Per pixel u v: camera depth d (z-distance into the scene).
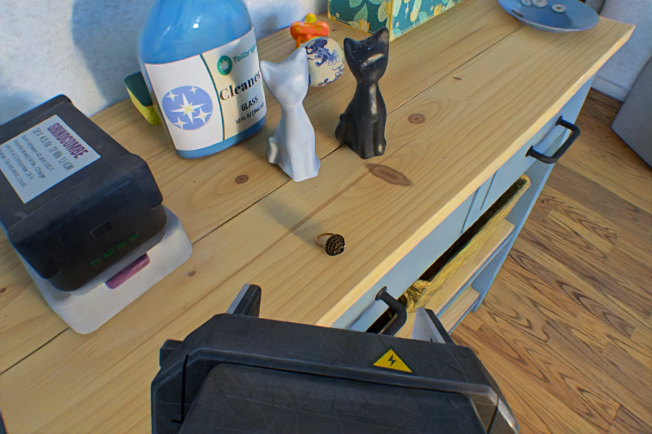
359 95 0.352
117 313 0.286
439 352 0.137
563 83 0.469
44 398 0.245
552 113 0.455
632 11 1.708
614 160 1.629
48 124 0.246
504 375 1.074
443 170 0.374
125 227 0.227
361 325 0.407
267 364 0.121
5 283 0.305
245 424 0.099
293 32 0.524
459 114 0.431
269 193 0.363
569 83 0.469
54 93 0.415
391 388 0.120
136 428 0.234
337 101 0.455
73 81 0.424
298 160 0.355
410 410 0.111
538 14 0.589
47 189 0.207
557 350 1.111
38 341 0.272
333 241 0.303
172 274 0.307
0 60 0.363
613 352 1.094
